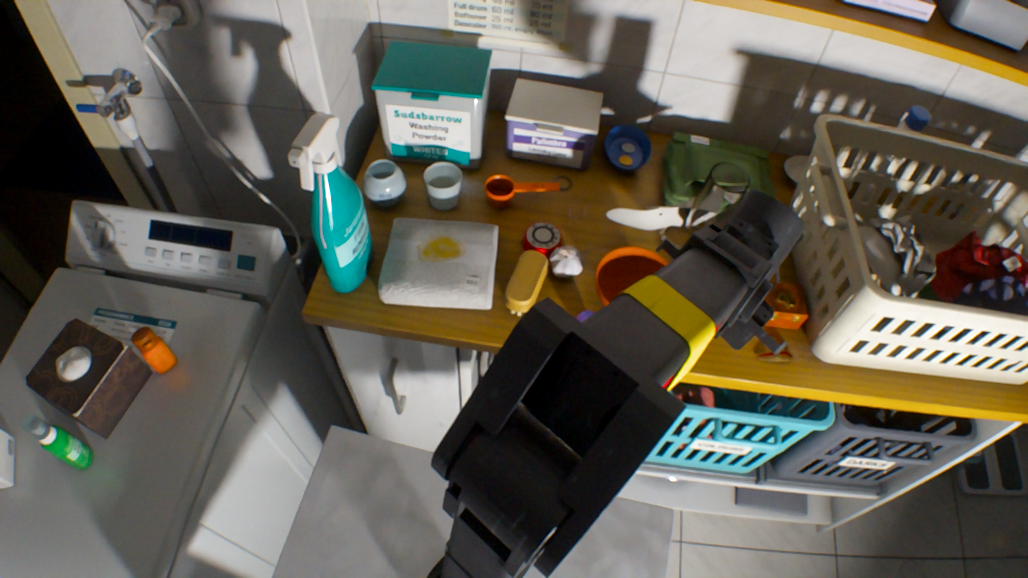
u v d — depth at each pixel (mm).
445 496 312
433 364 913
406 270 825
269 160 983
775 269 500
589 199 970
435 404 1043
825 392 782
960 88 869
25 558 614
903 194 1022
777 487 1237
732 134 1054
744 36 892
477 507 287
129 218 884
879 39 662
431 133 939
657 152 1045
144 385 761
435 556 614
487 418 284
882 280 784
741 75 951
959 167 837
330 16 816
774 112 997
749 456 1127
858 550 1446
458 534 351
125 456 702
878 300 636
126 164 1029
